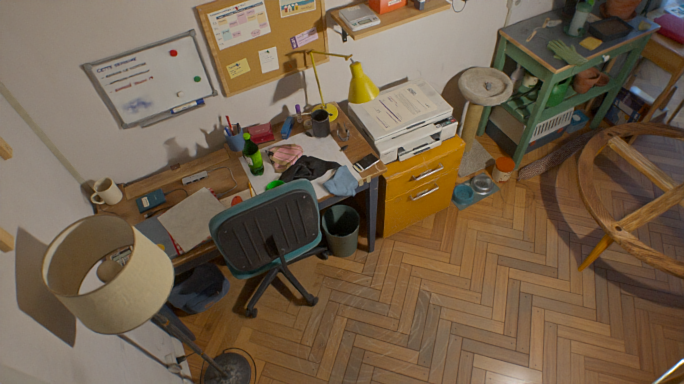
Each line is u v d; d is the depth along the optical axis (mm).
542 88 2159
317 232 1656
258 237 1508
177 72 1545
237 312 2162
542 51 2108
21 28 1209
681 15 2413
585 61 2027
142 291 1021
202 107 1718
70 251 1073
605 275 2197
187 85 1603
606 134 2295
